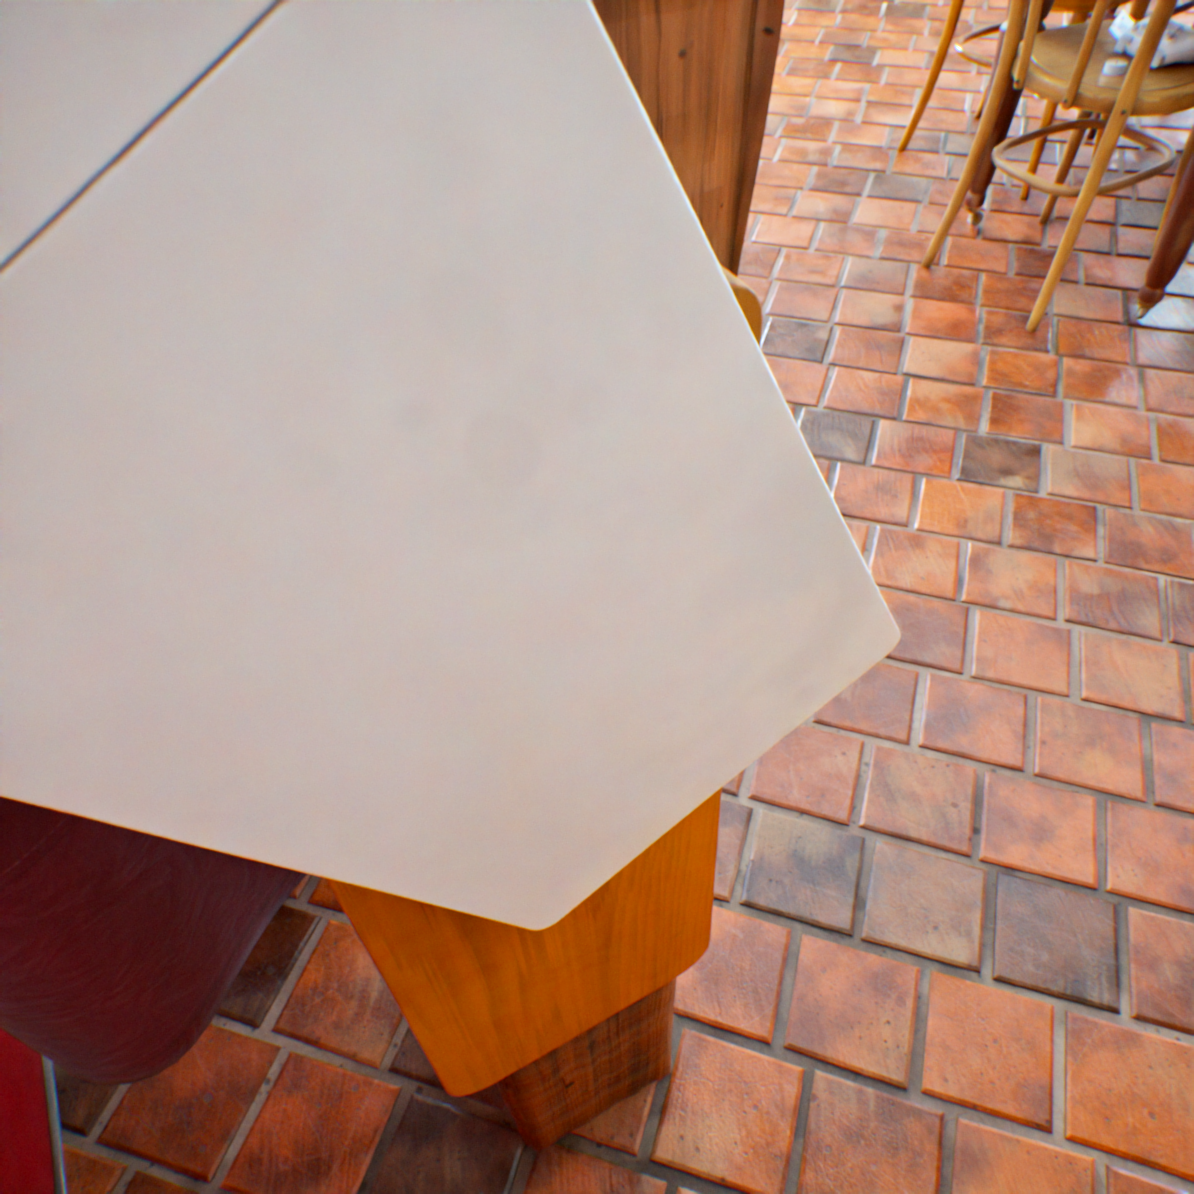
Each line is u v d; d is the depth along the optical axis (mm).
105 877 641
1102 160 1866
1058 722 1427
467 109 200
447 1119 1086
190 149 181
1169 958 1192
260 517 243
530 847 433
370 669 300
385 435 244
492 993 565
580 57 205
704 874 606
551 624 330
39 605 229
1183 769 1370
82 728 261
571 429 274
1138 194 2526
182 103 176
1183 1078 1102
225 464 228
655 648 373
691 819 544
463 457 261
